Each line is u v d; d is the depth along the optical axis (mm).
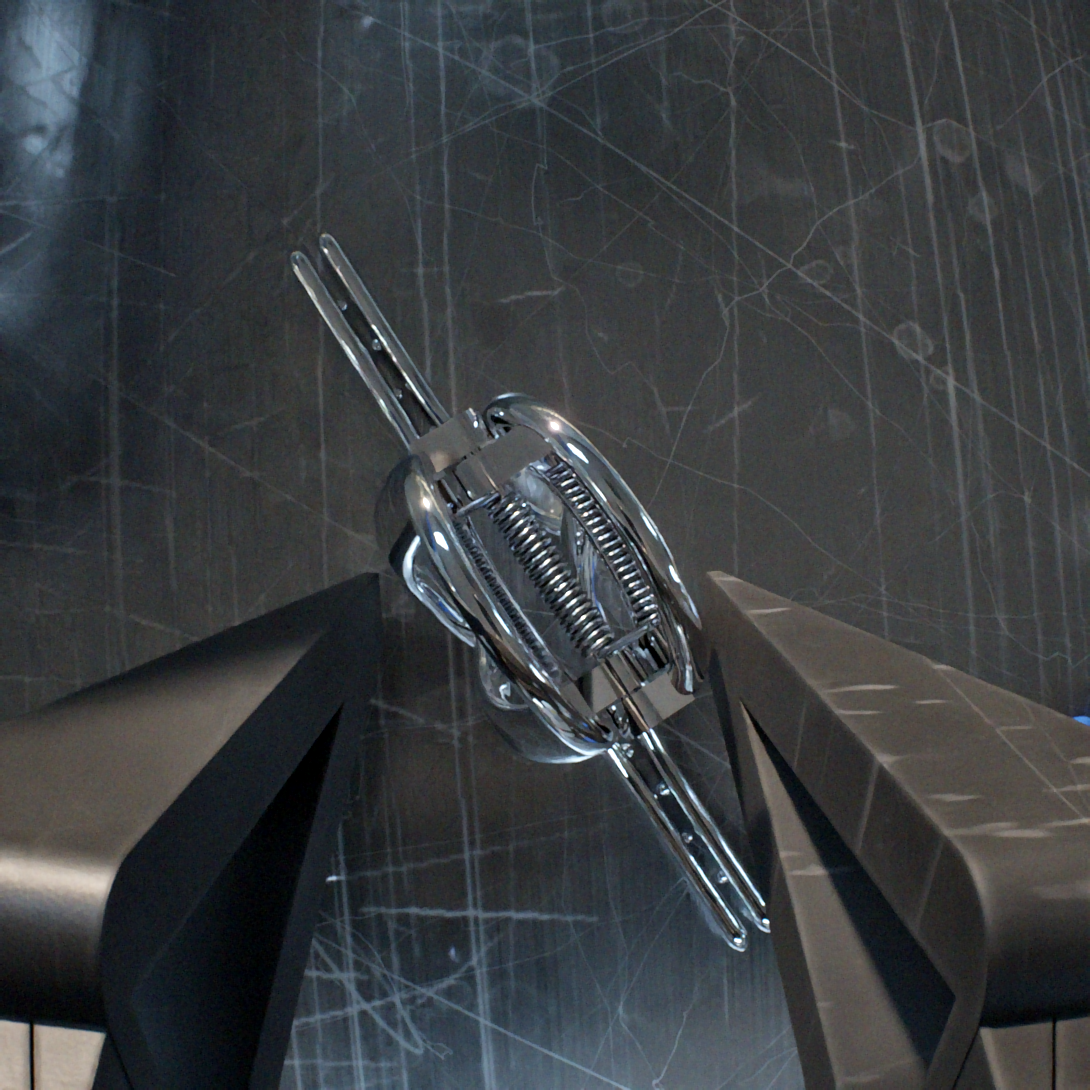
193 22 174
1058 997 71
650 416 174
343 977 165
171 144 172
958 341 177
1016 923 70
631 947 168
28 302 169
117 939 72
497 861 168
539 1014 167
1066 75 182
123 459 168
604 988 168
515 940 167
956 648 174
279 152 173
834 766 99
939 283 178
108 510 168
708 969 169
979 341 178
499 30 176
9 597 166
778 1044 168
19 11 172
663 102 177
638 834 169
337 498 170
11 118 171
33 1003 70
